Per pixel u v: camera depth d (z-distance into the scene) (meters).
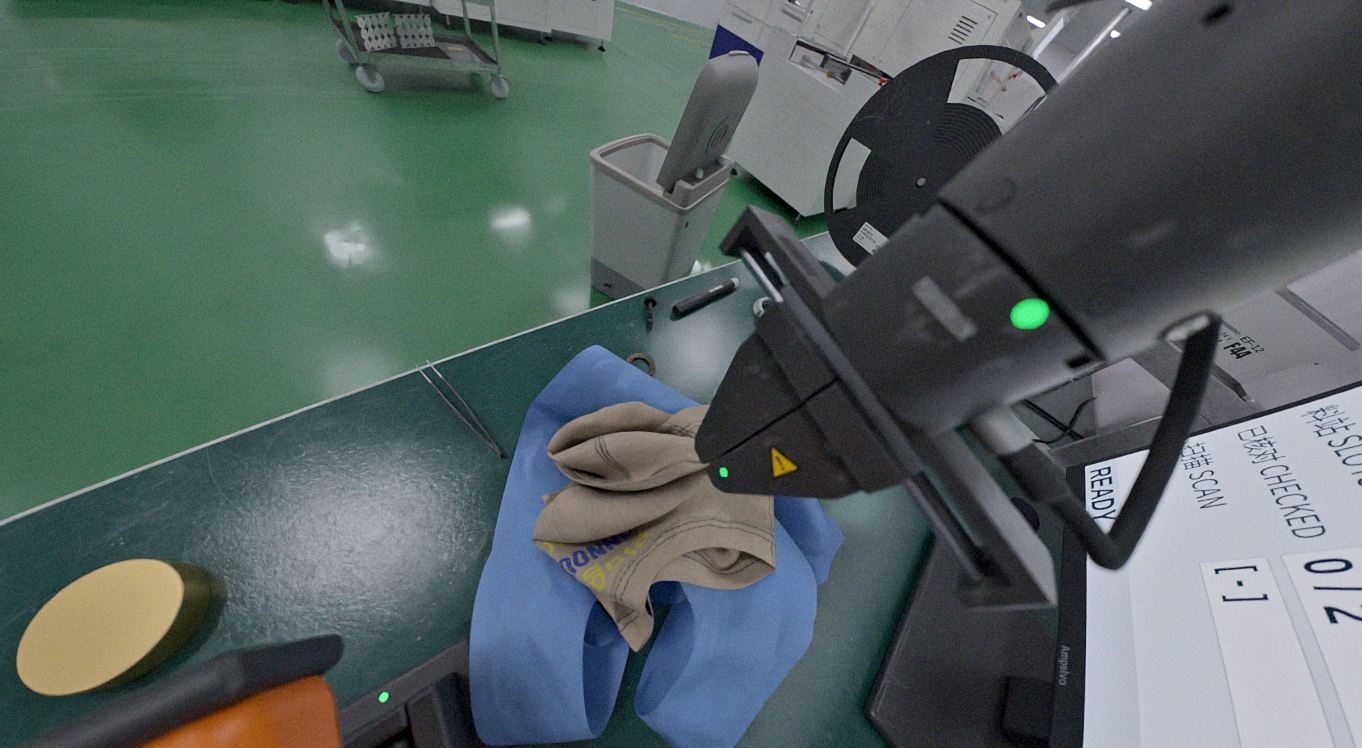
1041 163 0.056
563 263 1.472
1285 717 0.128
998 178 0.062
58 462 0.641
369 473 0.228
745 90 0.910
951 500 0.390
